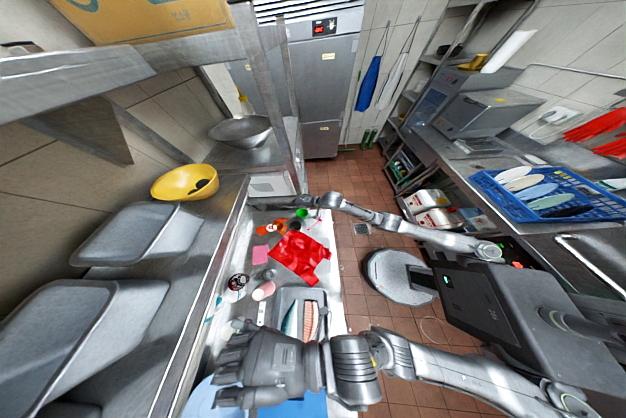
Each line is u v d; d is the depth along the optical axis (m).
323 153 2.207
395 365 0.328
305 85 1.305
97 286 0.189
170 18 0.225
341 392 0.184
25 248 0.219
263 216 0.931
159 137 0.391
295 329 0.551
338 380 0.195
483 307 0.454
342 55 1.104
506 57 0.944
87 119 0.226
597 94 0.774
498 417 0.811
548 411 0.297
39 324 0.191
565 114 0.855
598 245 0.496
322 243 0.772
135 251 0.293
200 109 0.581
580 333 0.316
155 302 0.234
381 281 1.085
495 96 1.022
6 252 0.206
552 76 0.914
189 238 0.302
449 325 1.062
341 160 2.449
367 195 1.913
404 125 1.801
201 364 0.504
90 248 0.238
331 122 1.677
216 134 0.541
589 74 0.794
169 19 0.226
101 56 0.148
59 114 0.218
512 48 0.904
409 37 1.376
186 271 0.279
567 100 0.865
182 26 0.234
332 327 0.558
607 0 0.737
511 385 0.324
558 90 0.895
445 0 1.173
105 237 0.256
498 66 0.990
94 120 0.228
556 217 0.698
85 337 0.155
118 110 0.310
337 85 1.304
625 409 0.469
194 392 0.440
